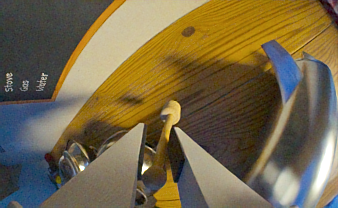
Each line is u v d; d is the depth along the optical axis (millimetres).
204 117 181
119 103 248
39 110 197
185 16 183
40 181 586
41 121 240
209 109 178
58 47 111
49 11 62
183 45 189
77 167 212
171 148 66
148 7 143
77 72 190
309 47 95
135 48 223
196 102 185
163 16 173
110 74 261
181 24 187
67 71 161
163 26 197
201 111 183
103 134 277
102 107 272
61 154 462
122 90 243
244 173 92
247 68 152
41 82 135
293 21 103
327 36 62
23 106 144
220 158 172
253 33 141
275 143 74
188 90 190
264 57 139
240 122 159
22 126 184
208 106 178
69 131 373
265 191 60
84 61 177
